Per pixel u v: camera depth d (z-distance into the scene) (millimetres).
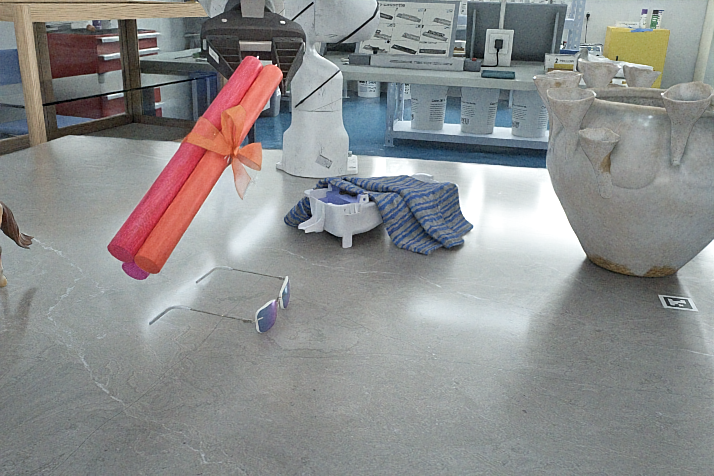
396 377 714
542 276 986
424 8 3198
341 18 1363
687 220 888
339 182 1098
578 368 743
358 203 1056
